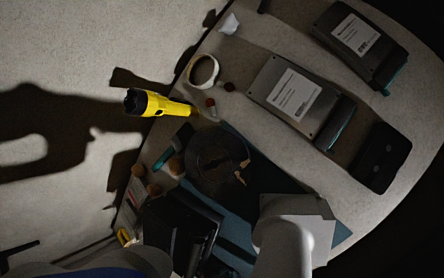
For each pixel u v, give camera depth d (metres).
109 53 0.215
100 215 0.495
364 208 0.202
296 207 0.212
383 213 0.183
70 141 0.240
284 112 0.248
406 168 0.169
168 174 0.399
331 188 0.234
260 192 0.288
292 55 0.265
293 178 0.265
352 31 0.191
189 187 0.364
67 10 0.110
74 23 0.131
